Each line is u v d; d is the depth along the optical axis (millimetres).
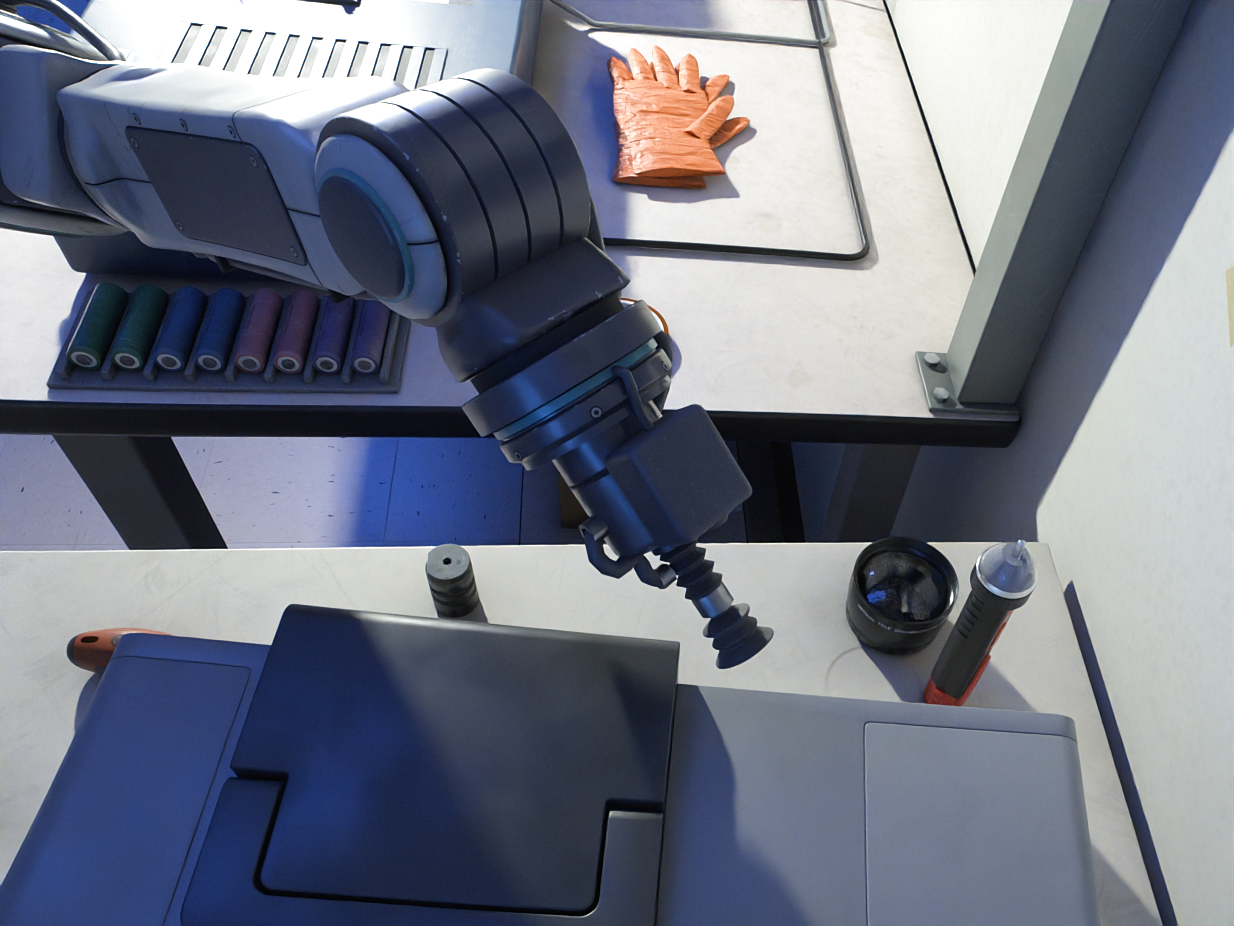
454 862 331
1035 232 636
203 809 328
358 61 653
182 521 728
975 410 761
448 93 276
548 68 878
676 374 704
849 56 1032
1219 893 545
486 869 333
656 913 357
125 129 332
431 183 261
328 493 1560
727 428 709
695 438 315
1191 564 568
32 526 1379
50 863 303
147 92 335
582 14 923
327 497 1555
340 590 541
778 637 607
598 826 353
